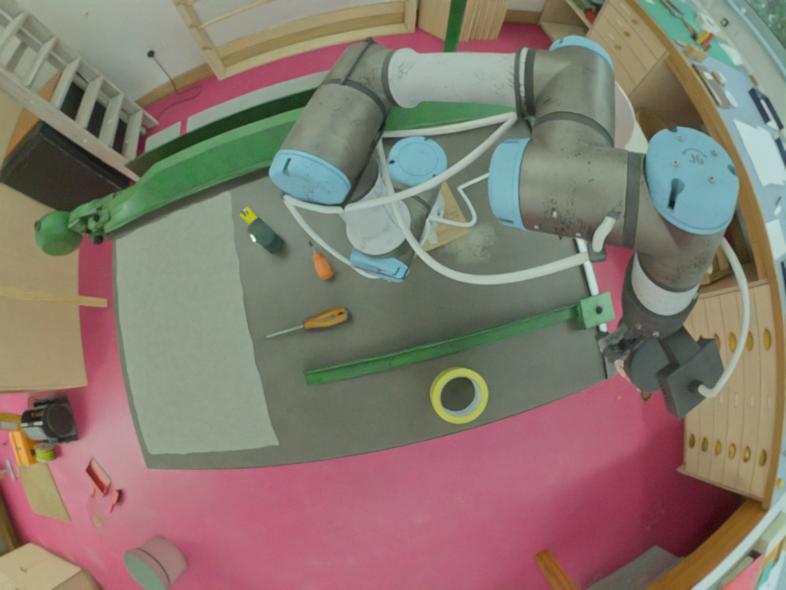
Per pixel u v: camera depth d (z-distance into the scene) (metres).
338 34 1.734
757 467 0.670
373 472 1.390
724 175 0.103
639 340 0.282
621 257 1.543
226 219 0.713
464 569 1.298
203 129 0.745
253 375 0.663
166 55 1.376
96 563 1.151
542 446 1.405
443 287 0.694
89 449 1.343
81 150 1.077
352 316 0.685
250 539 1.313
